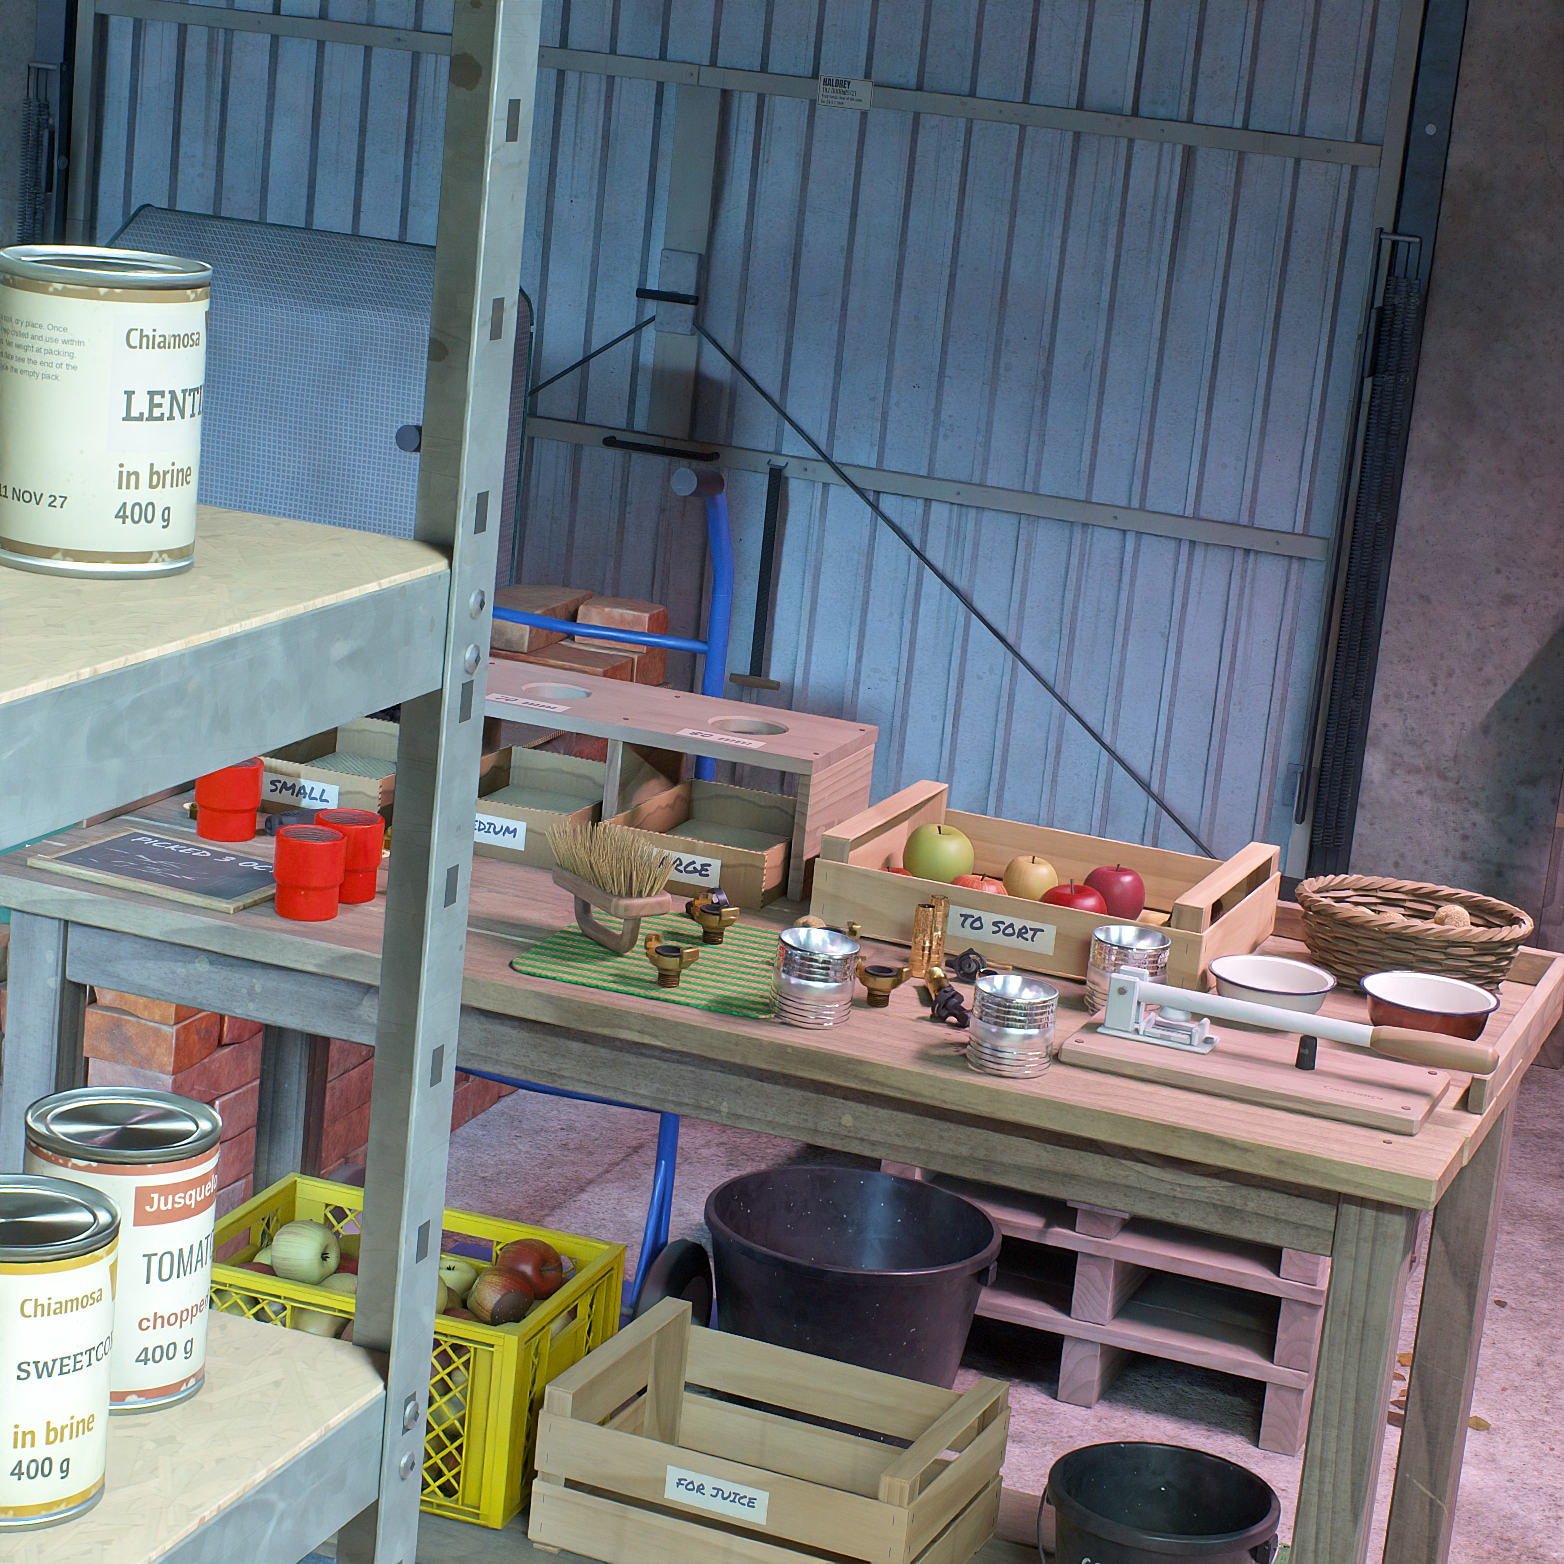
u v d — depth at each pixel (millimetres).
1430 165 6586
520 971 3449
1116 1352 4696
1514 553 6668
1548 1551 4344
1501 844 6775
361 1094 5063
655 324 7184
